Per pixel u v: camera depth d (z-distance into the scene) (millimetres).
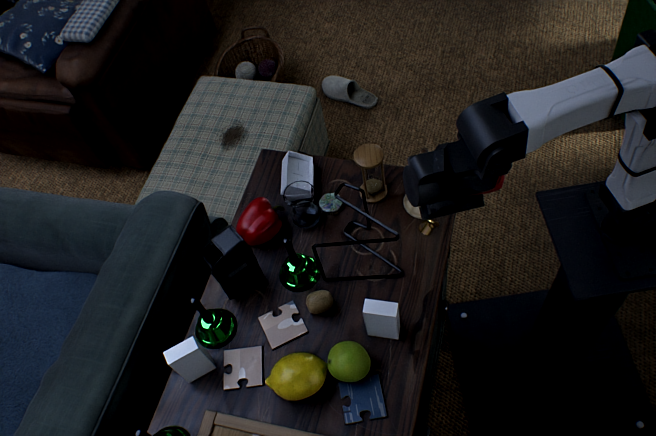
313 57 2644
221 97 2002
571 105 704
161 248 1186
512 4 2631
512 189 2123
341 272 1104
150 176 1874
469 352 1822
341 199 1027
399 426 943
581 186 1160
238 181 1801
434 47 2562
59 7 2213
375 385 977
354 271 1101
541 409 1703
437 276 1071
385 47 2608
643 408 1664
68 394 1041
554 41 2474
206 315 1019
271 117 1919
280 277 1109
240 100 1983
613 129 2194
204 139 1910
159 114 2362
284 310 1074
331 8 2803
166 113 2413
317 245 986
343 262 1115
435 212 879
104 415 1033
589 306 1223
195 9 2508
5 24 2189
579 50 2426
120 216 1533
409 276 1079
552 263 1949
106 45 1984
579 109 708
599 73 715
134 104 2198
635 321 1808
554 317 1361
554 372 1587
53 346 1574
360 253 1120
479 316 1878
